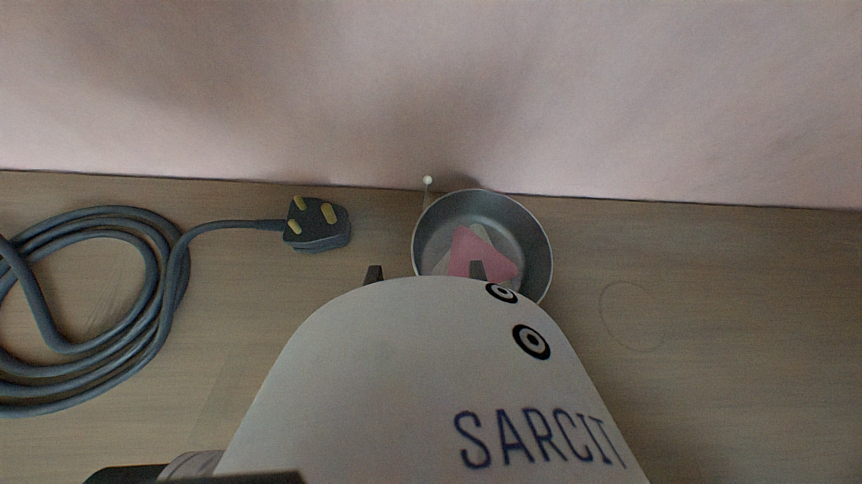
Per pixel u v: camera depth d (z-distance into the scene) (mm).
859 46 148
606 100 176
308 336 59
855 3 130
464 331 52
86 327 183
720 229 275
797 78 164
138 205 221
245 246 217
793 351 230
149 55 146
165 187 230
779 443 200
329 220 201
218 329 191
